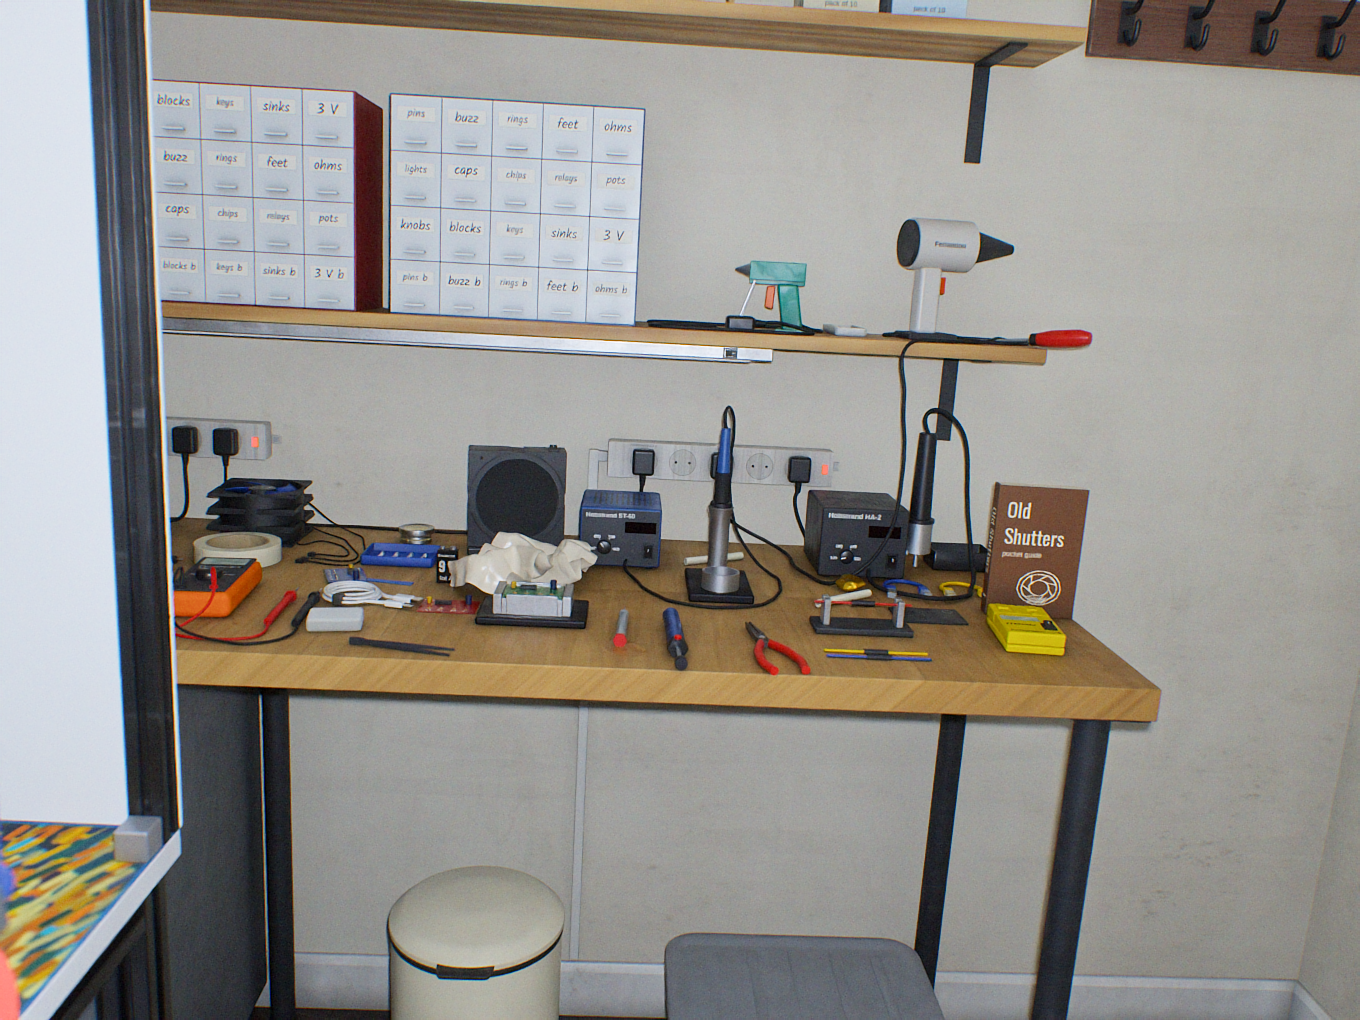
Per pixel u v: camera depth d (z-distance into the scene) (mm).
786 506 1772
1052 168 1673
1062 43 1468
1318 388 1759
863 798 1885
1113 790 1897
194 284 1494
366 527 1730
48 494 888
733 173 1660
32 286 853
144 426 848
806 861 1907
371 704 1820
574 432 1735
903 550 1581
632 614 1376
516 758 1849
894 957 1745
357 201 1490
